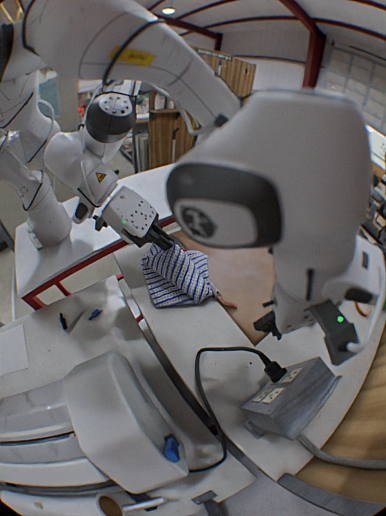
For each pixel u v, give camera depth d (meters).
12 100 0.130
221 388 0.300
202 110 0.176
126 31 0.064
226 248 0.145
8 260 1.325
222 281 0.473
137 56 0.098
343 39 1.490
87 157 0.285
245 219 0.115
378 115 2.386
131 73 0.121
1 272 1.212
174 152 1.879
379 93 1.916
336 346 0.131
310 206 0.094
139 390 0.289
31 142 0.272
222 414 0.262
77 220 0.308
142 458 0.120
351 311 0.435
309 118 0.062
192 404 0.890
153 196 0.715
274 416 0.153
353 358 0.332
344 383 0.288
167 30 0.082
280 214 0.110
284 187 0.098
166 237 0.421
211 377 0.315
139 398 0.247
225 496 0.149
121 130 0.264
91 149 0.297
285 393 0.183
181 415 0.320
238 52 4.825
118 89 0.247
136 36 0.070
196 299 0.408
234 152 0.103
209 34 4.418
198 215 0.135
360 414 0.194
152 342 1.141
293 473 0.143
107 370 0.216
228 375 0.319
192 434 0.287
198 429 0.298
